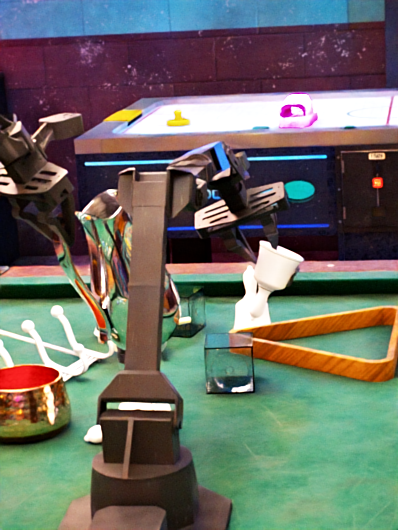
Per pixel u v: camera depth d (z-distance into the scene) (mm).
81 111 6242
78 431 1953
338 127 4518
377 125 4510
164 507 1568
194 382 2138
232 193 2034
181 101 5592
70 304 2649
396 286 2563
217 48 6063
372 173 4458
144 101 5587
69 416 1952
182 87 6134
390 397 2016
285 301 2577
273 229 2060
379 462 1773
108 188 4638
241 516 1634
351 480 1721
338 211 4519
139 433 1591
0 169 1815
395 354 2144
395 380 2090
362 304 2524
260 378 2138
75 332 2454
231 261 6121
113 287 1844
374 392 2042
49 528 1633
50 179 1713
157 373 1599
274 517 1625
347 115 4959
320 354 2146
